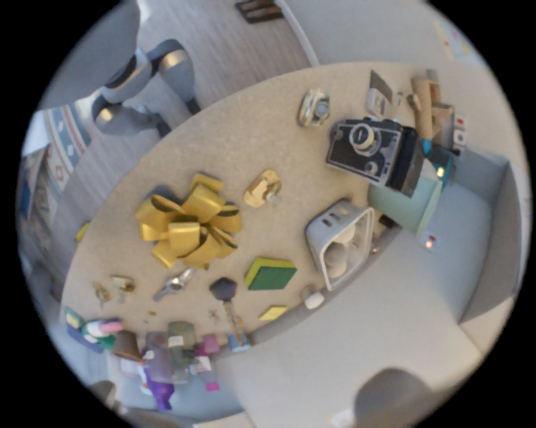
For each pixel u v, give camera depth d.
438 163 0.436
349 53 0.581
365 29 0.344
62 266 0.478
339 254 0.329
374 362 0.255
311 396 0.239
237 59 0.710
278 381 0.319
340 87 0.205
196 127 0.159
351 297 0.467
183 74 0.267
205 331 0.371
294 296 0.460
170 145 0.155
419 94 0.268
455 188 0.466
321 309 0.485
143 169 0.150
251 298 0.365
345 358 0.313
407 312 0.318
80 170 0.495
